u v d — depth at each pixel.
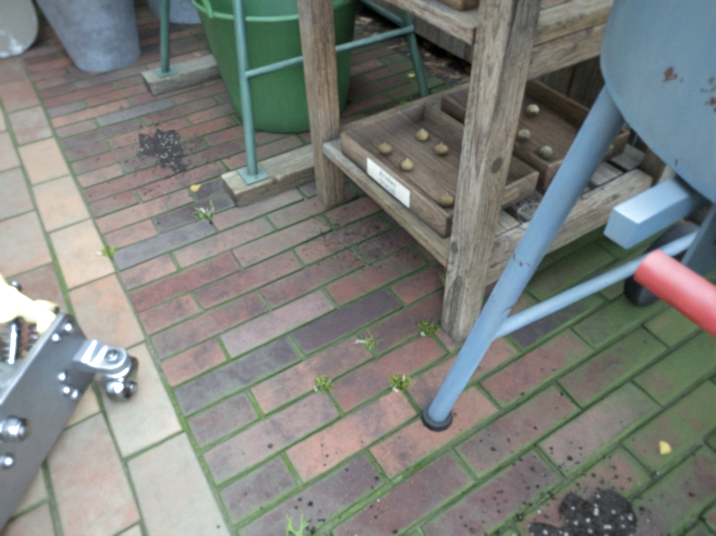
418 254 1.064
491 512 0.717
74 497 0.741
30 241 1.113
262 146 1.347
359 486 0.745
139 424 0.817
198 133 1.394
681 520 0.708
